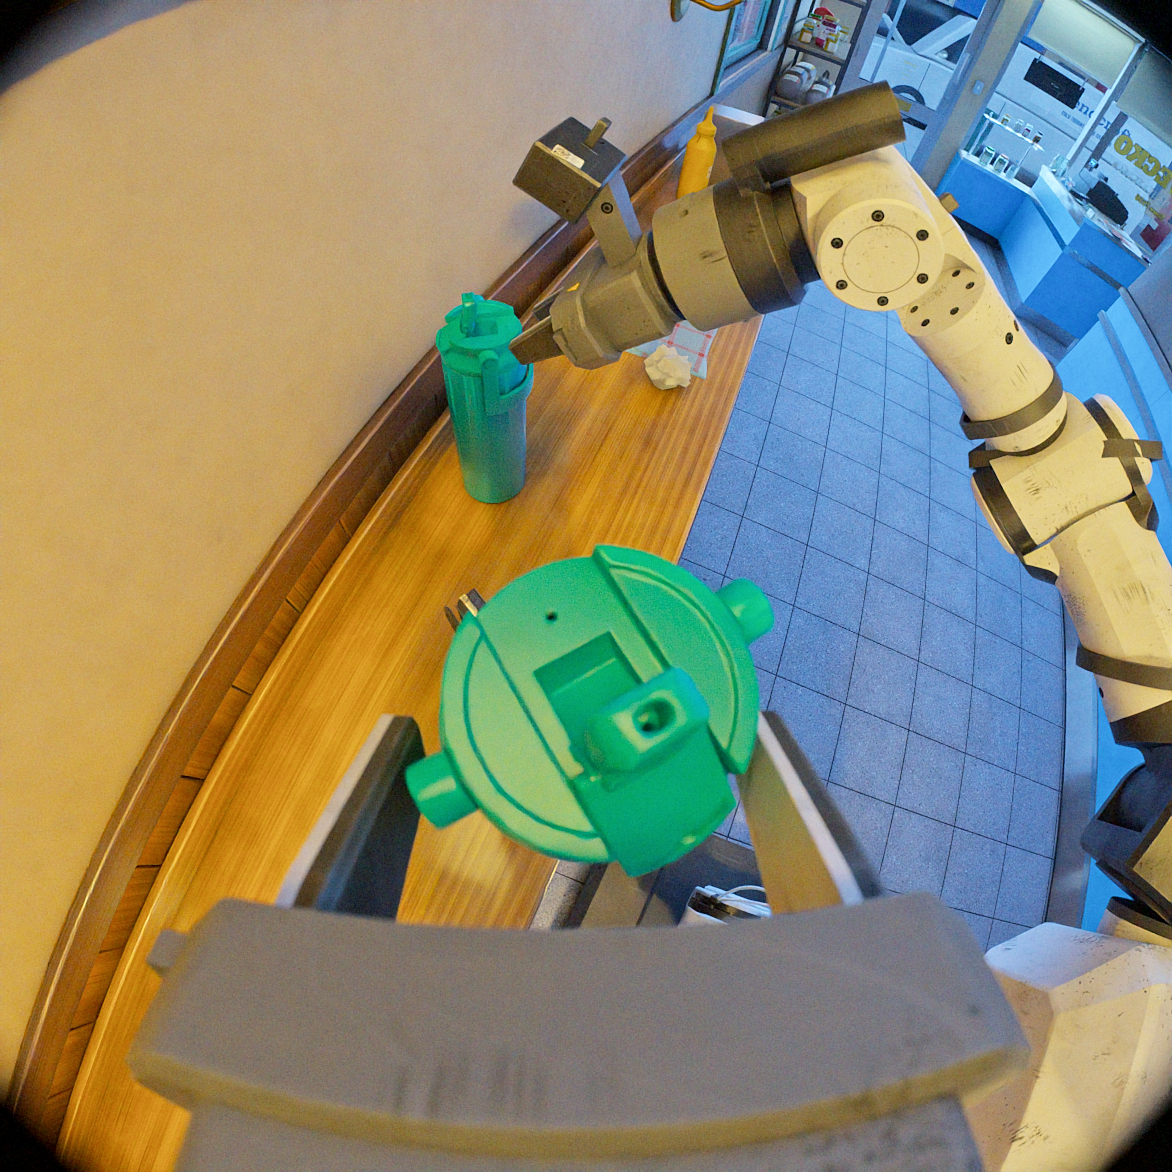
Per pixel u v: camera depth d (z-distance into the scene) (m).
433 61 0.291
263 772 0.428
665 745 0.074
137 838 0.307
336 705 0.464
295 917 0.051
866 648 1.695
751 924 0.052
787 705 1.582
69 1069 0.238
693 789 0.104
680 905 1.156
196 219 0.207
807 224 0.233
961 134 3.080
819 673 1.639
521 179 0.255
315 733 0.450
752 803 0.108
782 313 2.479
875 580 1.819
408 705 0.473
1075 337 2.862
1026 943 0.251
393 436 0.495
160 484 0.265
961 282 0.257
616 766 0.075
